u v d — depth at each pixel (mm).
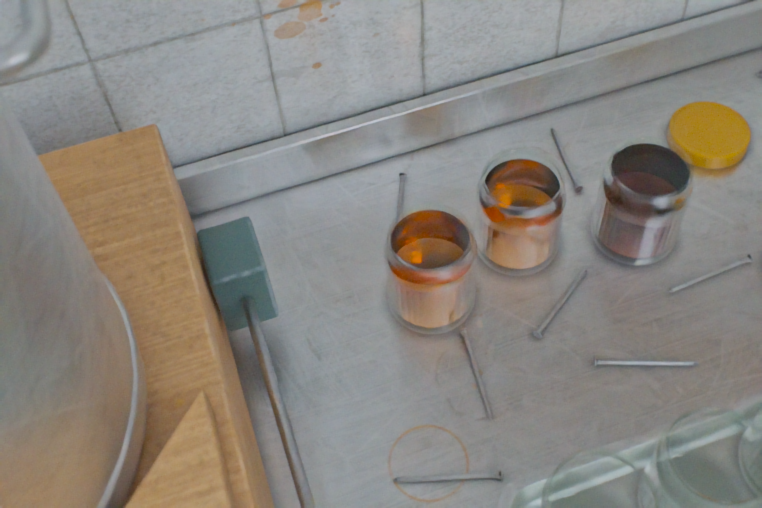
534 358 770
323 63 823
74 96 758
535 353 773
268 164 869
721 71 971
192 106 810
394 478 712
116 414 479
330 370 775
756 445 706
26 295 376
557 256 834
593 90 948
